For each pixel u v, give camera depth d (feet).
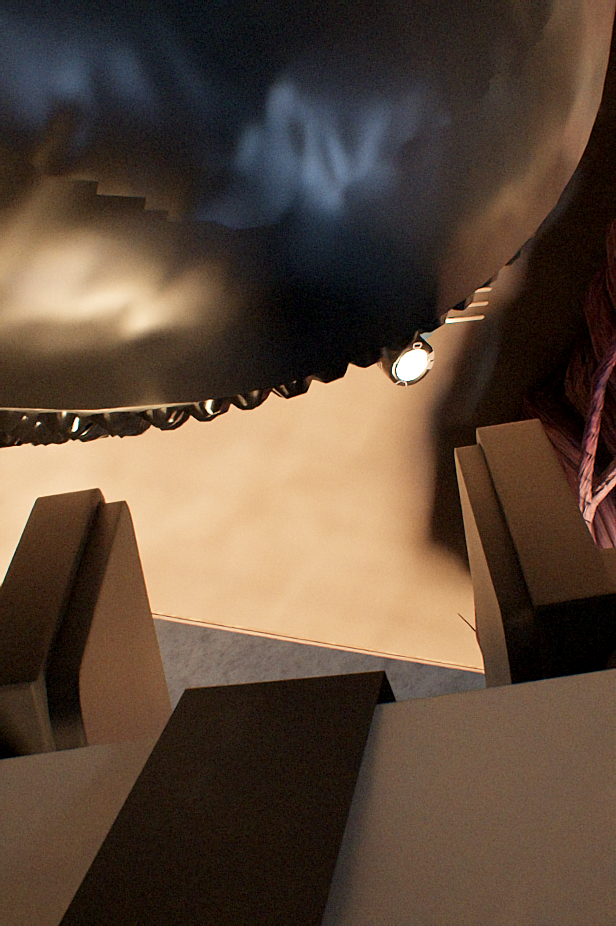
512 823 0.198
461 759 0.215
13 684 0.359
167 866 0.188
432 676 6.099
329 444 0.967
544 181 0.459
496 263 0.453
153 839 0.195
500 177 0.429
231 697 0.237
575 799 0.201
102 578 0.420
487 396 1.004
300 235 0.384
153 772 0.215
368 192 0.391
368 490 1.002
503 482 0.425
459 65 0.398
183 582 0.974
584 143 0.490
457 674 6.160
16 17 0.334
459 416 1.002
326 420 0.955
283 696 0.235
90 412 0.385
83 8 0.339
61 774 0.228
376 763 0.218
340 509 1.000
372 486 1.001
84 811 0.217
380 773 0.215
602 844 0.191
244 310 0.387
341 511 1.001
